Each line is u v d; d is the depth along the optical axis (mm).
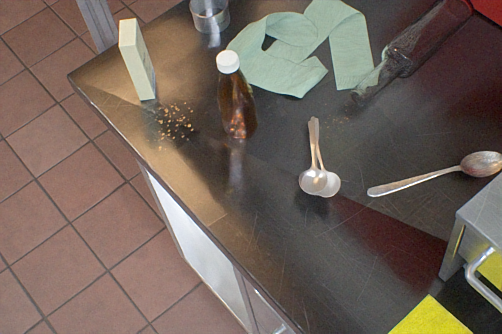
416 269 897
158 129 1049
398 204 949
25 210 2075
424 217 935
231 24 1151
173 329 1842
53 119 2249
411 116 1024
